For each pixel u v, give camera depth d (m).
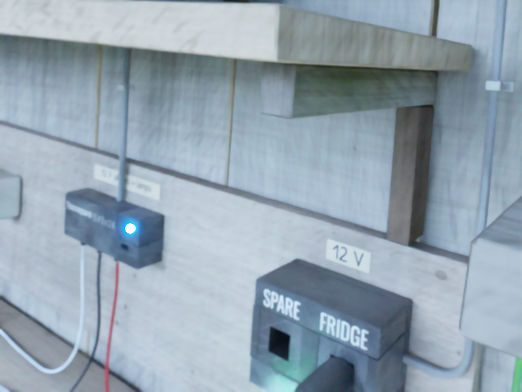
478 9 0.368
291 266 0.411
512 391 0.340
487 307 0.090
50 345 0.649
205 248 0.493
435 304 0.365
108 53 0.613
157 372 0.535
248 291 0.463
